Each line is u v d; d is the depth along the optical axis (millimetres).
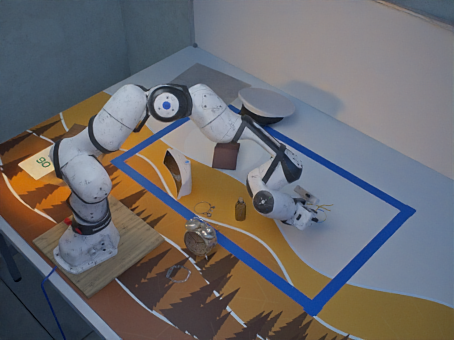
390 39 1918
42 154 2139
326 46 2143
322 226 1874
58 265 1733
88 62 3234
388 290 1684
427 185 2023
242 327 1589
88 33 3122
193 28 2679
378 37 1949
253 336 1568
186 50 2717
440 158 2034
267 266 1750
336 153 2153
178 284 1698
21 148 2168
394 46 1921
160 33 3051
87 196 1496
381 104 2099
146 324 1595
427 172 2074
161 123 2288
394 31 1890
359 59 2061
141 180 2037
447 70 1823
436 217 1906
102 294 1670
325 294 1673
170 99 1471
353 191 1999
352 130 2258
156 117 1488
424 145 2055
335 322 1602
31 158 2122
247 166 2095
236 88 2476
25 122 3114
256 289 1685
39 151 2155
